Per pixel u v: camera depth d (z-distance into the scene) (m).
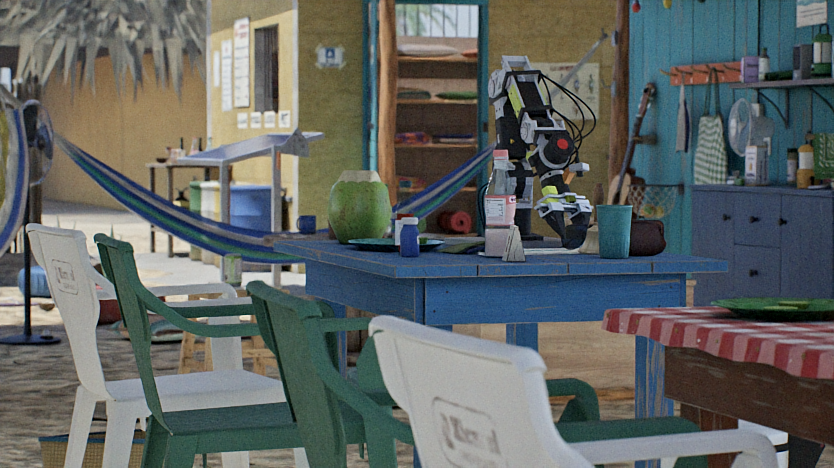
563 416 3.274
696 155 10.658
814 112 9.677
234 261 8.006
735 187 9.500
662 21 11.302
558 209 4.894
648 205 11.024
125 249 4.233
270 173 16.714
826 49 9.219
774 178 10.067
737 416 2.974
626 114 11.808
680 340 2.990
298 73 15.821
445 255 4.766
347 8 15.906
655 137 11.384
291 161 16.038
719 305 3.087
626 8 11.768
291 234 10.028
